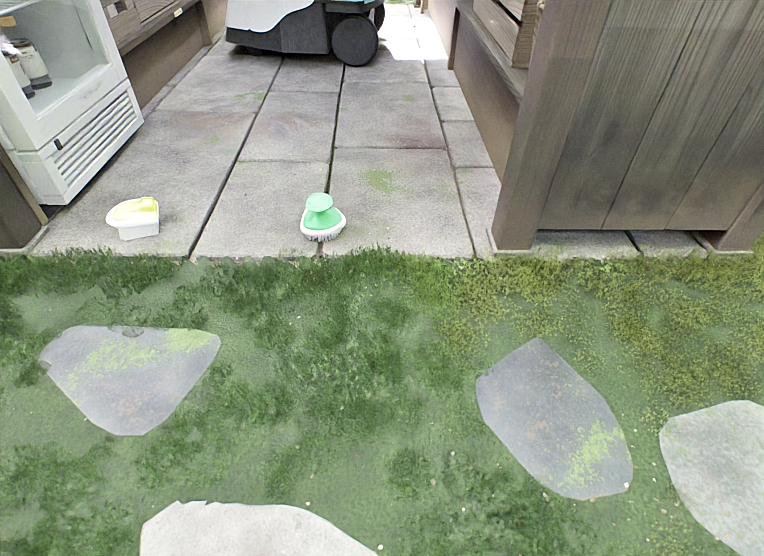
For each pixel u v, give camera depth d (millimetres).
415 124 1347
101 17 1068
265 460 562
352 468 560
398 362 683
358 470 559
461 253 888
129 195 1020
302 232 896
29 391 633
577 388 655
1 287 780
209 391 639
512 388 652
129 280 798
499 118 1100
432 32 2151
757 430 610
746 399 648
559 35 610
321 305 771
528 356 697
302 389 644
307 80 1615
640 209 825
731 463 574
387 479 550
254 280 803
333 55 1845
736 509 532
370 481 549
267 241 904
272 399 631
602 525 517
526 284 801
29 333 712
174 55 1614
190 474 551
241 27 1685
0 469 548
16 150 868
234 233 922
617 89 669
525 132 719
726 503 537
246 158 1164
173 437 586
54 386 640
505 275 839
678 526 518
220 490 537
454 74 1697
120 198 1010
